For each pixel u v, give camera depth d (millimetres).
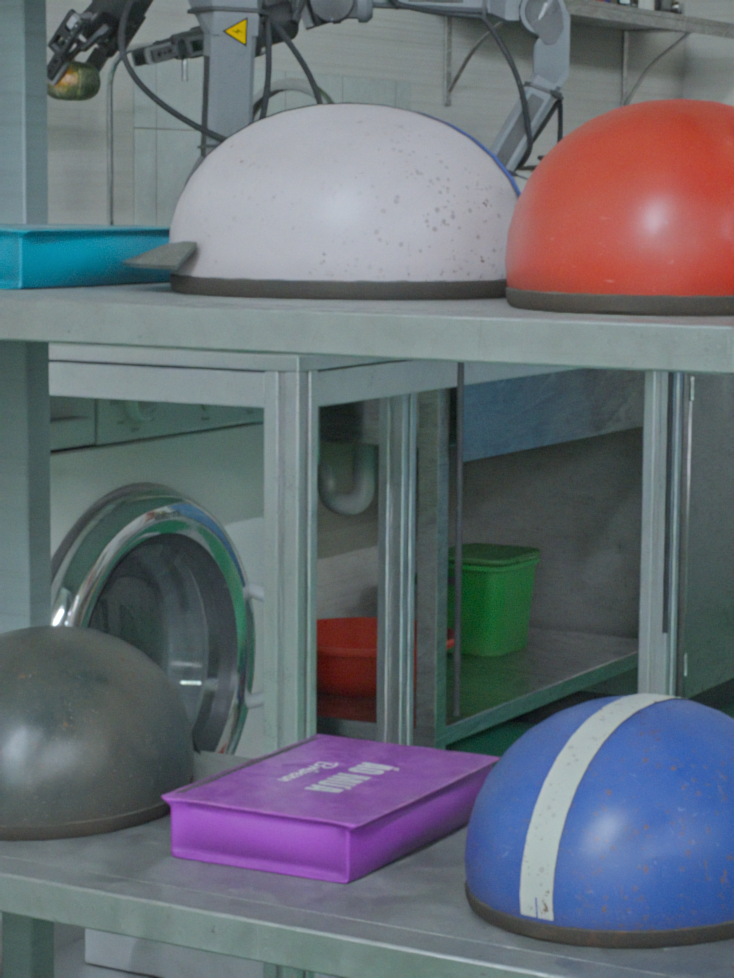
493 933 1614
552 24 3137
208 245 1735
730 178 1526
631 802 1589
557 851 1587
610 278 1522
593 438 4635
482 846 1636
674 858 1580
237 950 1650
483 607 4380
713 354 1435
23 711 1839
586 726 1647
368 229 1691
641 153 1535
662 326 1449
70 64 3011
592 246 1526
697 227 1511
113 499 2993
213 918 1658
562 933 1587
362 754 1925
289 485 2441
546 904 1588
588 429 4178
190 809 1786
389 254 1693
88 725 1848
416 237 1696
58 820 1832
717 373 1436
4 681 1859
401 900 1687
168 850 1809
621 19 4980
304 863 1741
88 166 3856
